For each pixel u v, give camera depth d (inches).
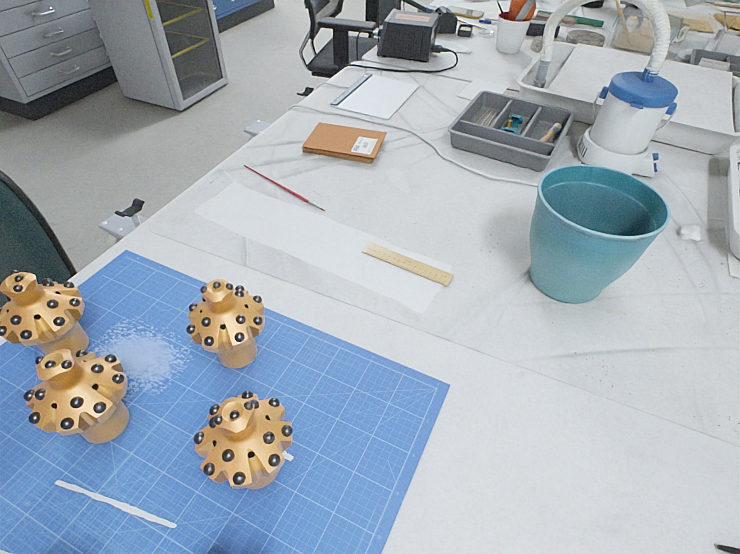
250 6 154.74
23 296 21.13
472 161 40.11
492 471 21.14
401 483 20.52
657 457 21.84
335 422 22.48
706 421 23.18
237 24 151.79
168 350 25.13
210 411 18.72
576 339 26.63
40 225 32.78
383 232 32.93
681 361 25.76
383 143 41.79
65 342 23.53
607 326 27.38
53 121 102.70
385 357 25.40
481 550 18.84
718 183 38.78
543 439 22.30
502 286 29.39
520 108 45.49
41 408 18.51
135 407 22.73
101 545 18.46
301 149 40.68
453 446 21.92
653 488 20.81
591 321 27.62
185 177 88.73
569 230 23.97
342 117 45.17
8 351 24.81
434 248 31.87
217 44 110.98
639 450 22.05
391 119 45.12
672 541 19.29
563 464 21.46
